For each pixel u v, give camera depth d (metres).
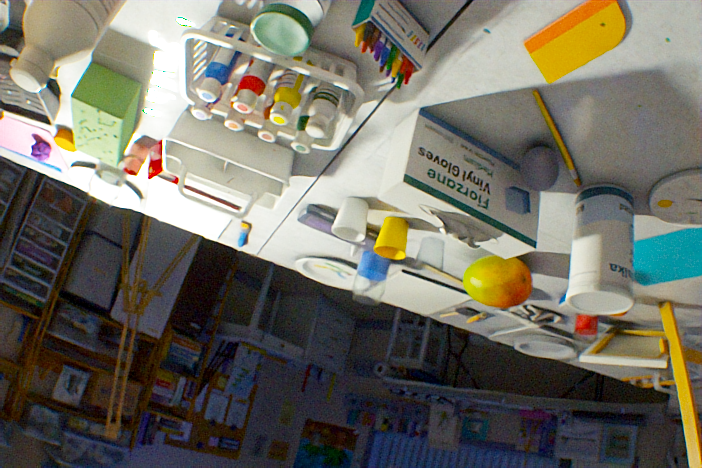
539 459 3.597
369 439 4.452
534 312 1.379
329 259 1.386
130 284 3.267
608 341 1.266
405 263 1.276
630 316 1.251
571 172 0.720
